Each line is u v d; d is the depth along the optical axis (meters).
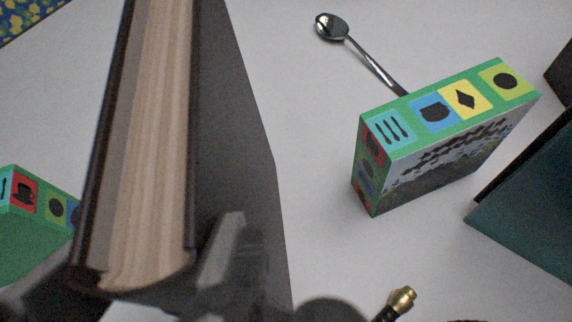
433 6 0.450
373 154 0.239
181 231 0.088
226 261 0.070
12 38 0.547
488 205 0.257
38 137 0.427
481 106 0.223
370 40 0.434
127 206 0.095
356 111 0.379
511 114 0.227
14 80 0.494
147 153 0.104
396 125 0.225
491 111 0.220
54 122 0.437
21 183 0.255
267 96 0.409
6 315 0.065
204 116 0.100
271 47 0.453
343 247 0.304
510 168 0.247
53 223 0.274
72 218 0.301
